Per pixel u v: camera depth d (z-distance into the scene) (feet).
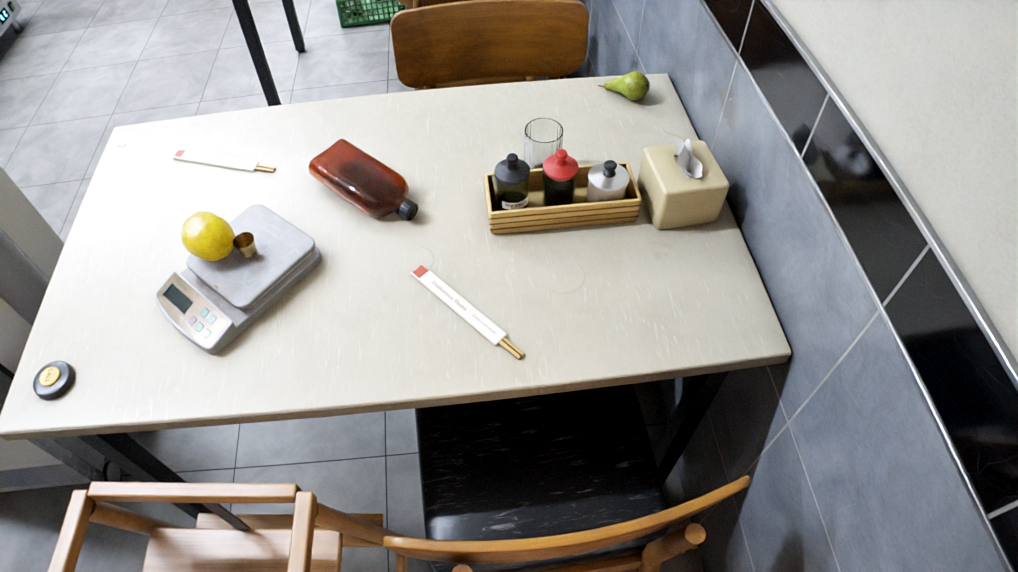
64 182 7.218
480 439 3.672
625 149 3.823
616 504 3.430
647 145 3.847
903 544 2.155
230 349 2.976
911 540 2.107
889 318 2.188
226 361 2.935
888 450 2.237
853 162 2.320
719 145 3.619
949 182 1.841
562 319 3.078
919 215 1.971
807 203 2.708
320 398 2.821
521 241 3.380
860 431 2.425
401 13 4.454
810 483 2.866
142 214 3.534
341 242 3.384
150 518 3.153
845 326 2.492
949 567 1.906
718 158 3.657
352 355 2.959
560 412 3.774
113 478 4.846
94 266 3.297
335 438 5.243
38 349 2.964
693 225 3.446
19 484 4.540
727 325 3.047
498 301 3.145
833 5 2.337
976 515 1.779
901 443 2.155
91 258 3.333
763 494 3.414
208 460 5.099
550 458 3.598
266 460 5.112
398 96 4.160
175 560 3.021
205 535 3.107
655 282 3.210
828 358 2.646
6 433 2.692
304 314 3.101
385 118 4.020
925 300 1.979
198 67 8.630
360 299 3.156
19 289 3.536
